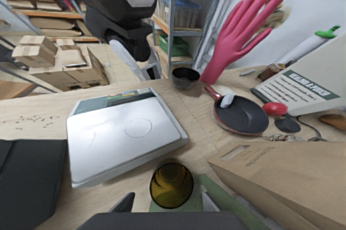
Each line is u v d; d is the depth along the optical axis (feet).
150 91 0.957
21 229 0.393
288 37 1.698
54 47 3.770
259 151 0.574
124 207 0.250
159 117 0.661
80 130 0.541
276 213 0.340
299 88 0.963
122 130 0.574
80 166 0.452
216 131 0.962
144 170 0.695
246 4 0.664
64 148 0.666
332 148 0.367
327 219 0.201
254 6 0.643
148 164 0.719
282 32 1.734
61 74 3.385
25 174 0.454
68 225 0.510
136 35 1.038
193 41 3.866
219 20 2.514
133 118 0.628
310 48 1.151
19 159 0.452
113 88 1.089
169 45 3.074
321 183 0.266
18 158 0.450
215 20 2.716
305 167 0.336
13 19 5.278
